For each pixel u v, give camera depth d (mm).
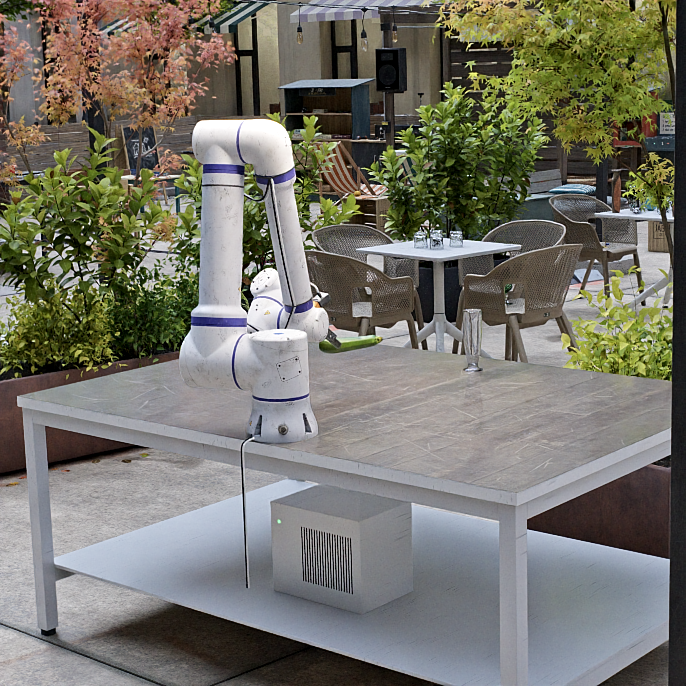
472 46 18254
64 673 4506
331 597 4337
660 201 5649
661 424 4083
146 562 4781
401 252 8478
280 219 4126
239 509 5328
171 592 4499
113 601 5108
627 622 4152
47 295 6814
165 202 20347
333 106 19927
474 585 4482
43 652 4674
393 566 4362
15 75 7292
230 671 4484
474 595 4398
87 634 4814
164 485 6522
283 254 4177
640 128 17027
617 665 3960
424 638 4080
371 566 4280
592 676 3861
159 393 4666
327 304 8165
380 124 19694
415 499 3692
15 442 6713
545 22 5344
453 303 10397
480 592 4422
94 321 7040
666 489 4916
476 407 4349
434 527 5055
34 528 4754
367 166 19023
